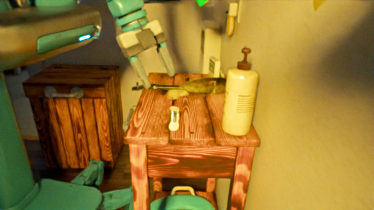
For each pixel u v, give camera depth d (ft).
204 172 2.099
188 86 2.598
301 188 1.275
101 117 4.677
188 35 5.131
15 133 2.980
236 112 1.836
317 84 1.146
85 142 4.913
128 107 5.837
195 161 2.050
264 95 1.853
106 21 5.016
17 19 1.693
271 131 1.701
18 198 3.136
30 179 3.304
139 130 1.958
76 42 2.305
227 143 1.885
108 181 4.939
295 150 1.350
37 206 3.247
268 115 1.763
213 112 2.280
